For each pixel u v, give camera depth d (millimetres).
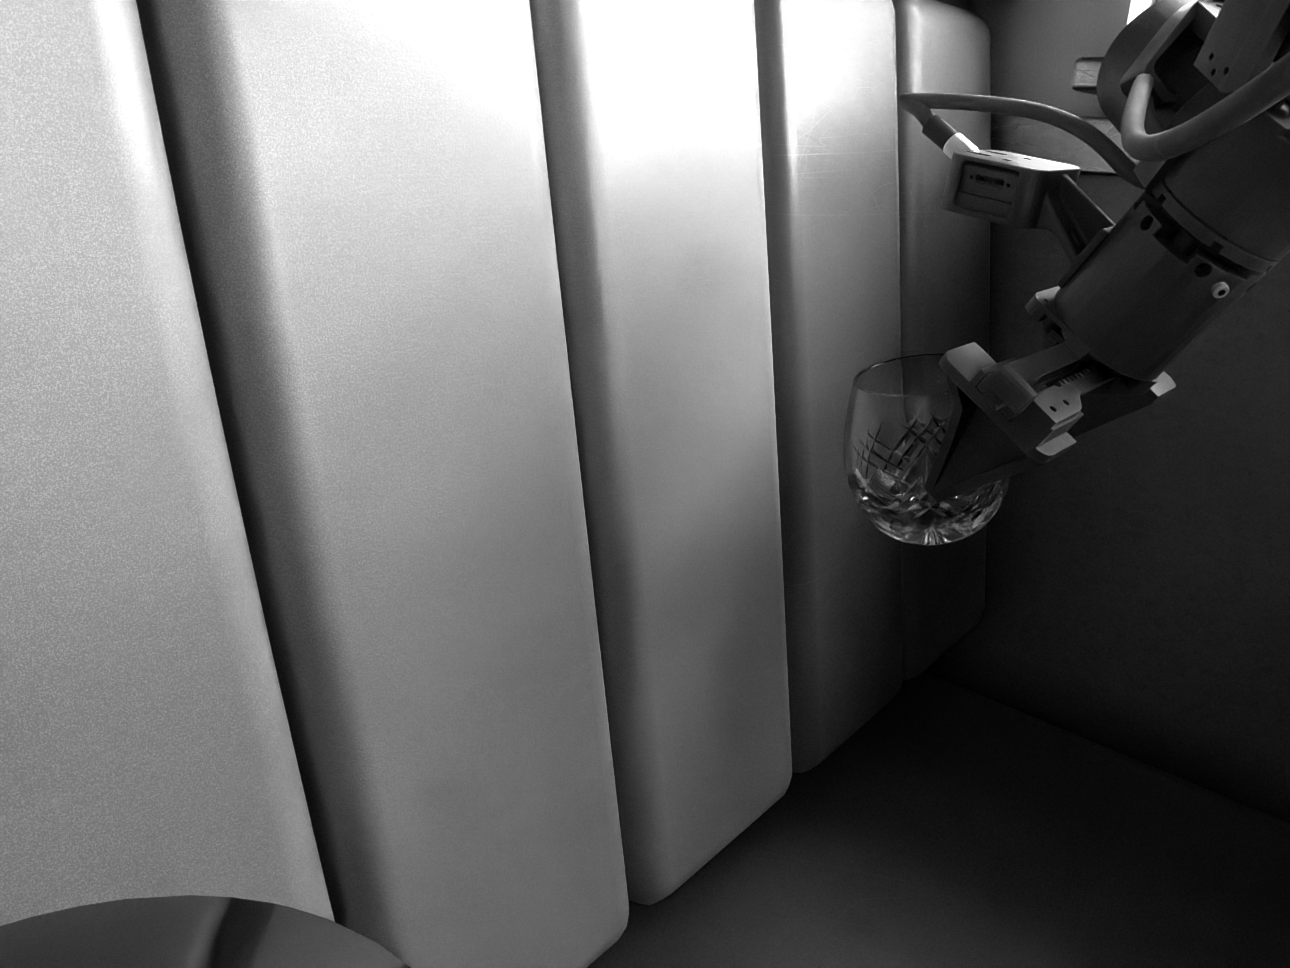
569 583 399
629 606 434
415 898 356
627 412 413
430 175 321
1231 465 643
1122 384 389
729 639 496
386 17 301
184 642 277
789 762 564
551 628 394
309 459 301
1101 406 447
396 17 303
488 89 335
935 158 609
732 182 449
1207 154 325
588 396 405
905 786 680
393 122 308
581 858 427
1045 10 645
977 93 647
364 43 296
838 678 595
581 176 380
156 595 269
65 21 232
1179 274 341
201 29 260
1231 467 643
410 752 346
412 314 323
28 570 242
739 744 516
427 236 324
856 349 560
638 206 402
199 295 285
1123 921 563
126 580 262
